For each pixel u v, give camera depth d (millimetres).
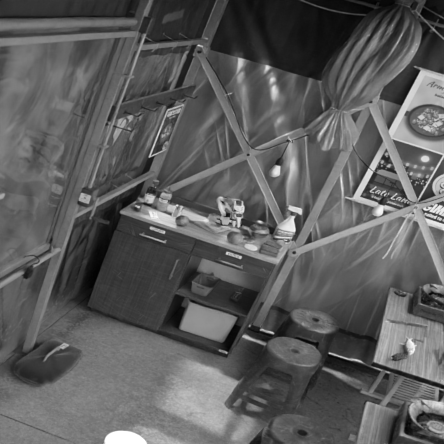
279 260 3984
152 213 4139
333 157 4510
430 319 4013
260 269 4014
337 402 4192
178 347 4337
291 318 4171
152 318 4312
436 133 4006
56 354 3772
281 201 4704
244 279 4505
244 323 4188
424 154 4061
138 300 4289
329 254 4742
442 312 3964
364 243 4653
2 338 3605
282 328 4438
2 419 3298
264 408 3786
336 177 4184
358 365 4659
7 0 2162
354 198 4261
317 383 4343
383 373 4266
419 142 4043
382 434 2810
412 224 4542
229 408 3867
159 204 4210
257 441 3360
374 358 3410
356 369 4617
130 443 3004
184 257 4104
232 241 4008
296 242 4397
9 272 3265
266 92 5586
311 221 4323
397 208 4217
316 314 4298
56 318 4287
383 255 4667
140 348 4217
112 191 3930
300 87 4397
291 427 3138
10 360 3762
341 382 4423
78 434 3344
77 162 3280
